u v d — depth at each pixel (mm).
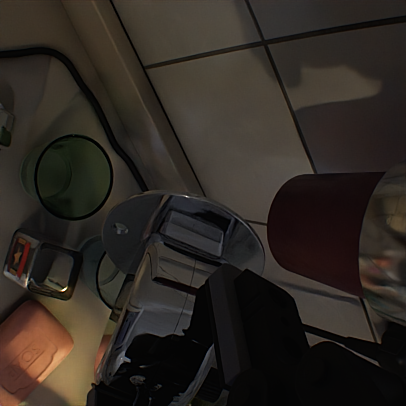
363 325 439
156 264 144
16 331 436
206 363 142
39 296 473
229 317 126
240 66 366
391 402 96
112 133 497
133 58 448
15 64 441
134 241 179
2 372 429
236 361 116
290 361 115
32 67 450
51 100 464
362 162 335
